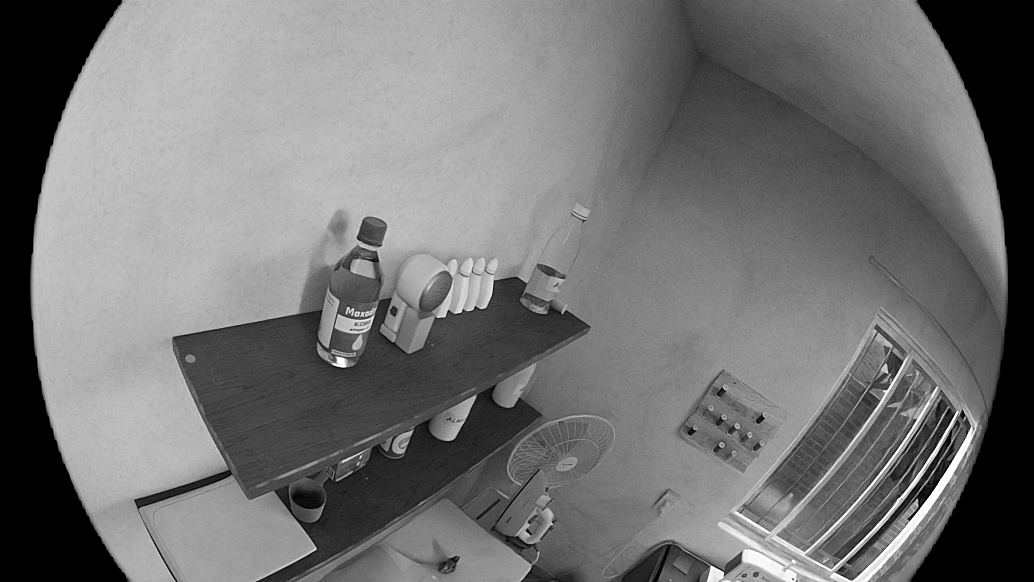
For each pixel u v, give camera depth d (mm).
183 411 391
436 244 701
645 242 1486
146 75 185
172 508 359
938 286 868
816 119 1093
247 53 270
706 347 1407
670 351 1476
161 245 290
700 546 1443
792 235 1209
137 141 214
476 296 749
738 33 898
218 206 336
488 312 787
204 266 352
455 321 701
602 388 1624
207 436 445
